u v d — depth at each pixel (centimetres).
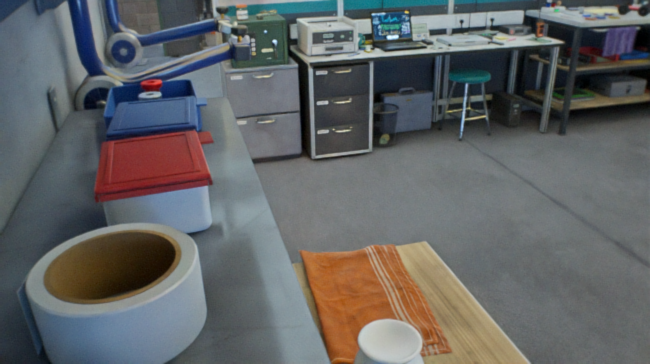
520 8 445.1
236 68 358.3
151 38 126.7
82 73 95.5
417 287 98.7
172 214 44.1
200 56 93.2
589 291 240.7
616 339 211.4
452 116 427.2
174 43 751.4
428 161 383.6
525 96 466.1
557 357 203.7
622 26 402.1
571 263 261.6
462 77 404.4
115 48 125.0
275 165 383.6
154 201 43.1
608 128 438.9
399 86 445.2
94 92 83.8
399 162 383.1
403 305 93.8
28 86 61.4
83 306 29.0
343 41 368.3
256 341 33.2
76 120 75.5
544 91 459.4
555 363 200.9
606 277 250.0
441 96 459.3
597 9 448.4
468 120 450.4
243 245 43.6
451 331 87.7
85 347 29.2
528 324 221.7
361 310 92.9
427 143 416.3
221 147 64.1
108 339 29.1
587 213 307.4
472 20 432.5
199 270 33.9
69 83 83.7
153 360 30.9
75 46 92.1
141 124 55.4
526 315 227.0
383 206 322.1
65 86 80.6
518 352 82.7
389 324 75.5
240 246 43.5
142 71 89.9
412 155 394.6
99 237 35.8
